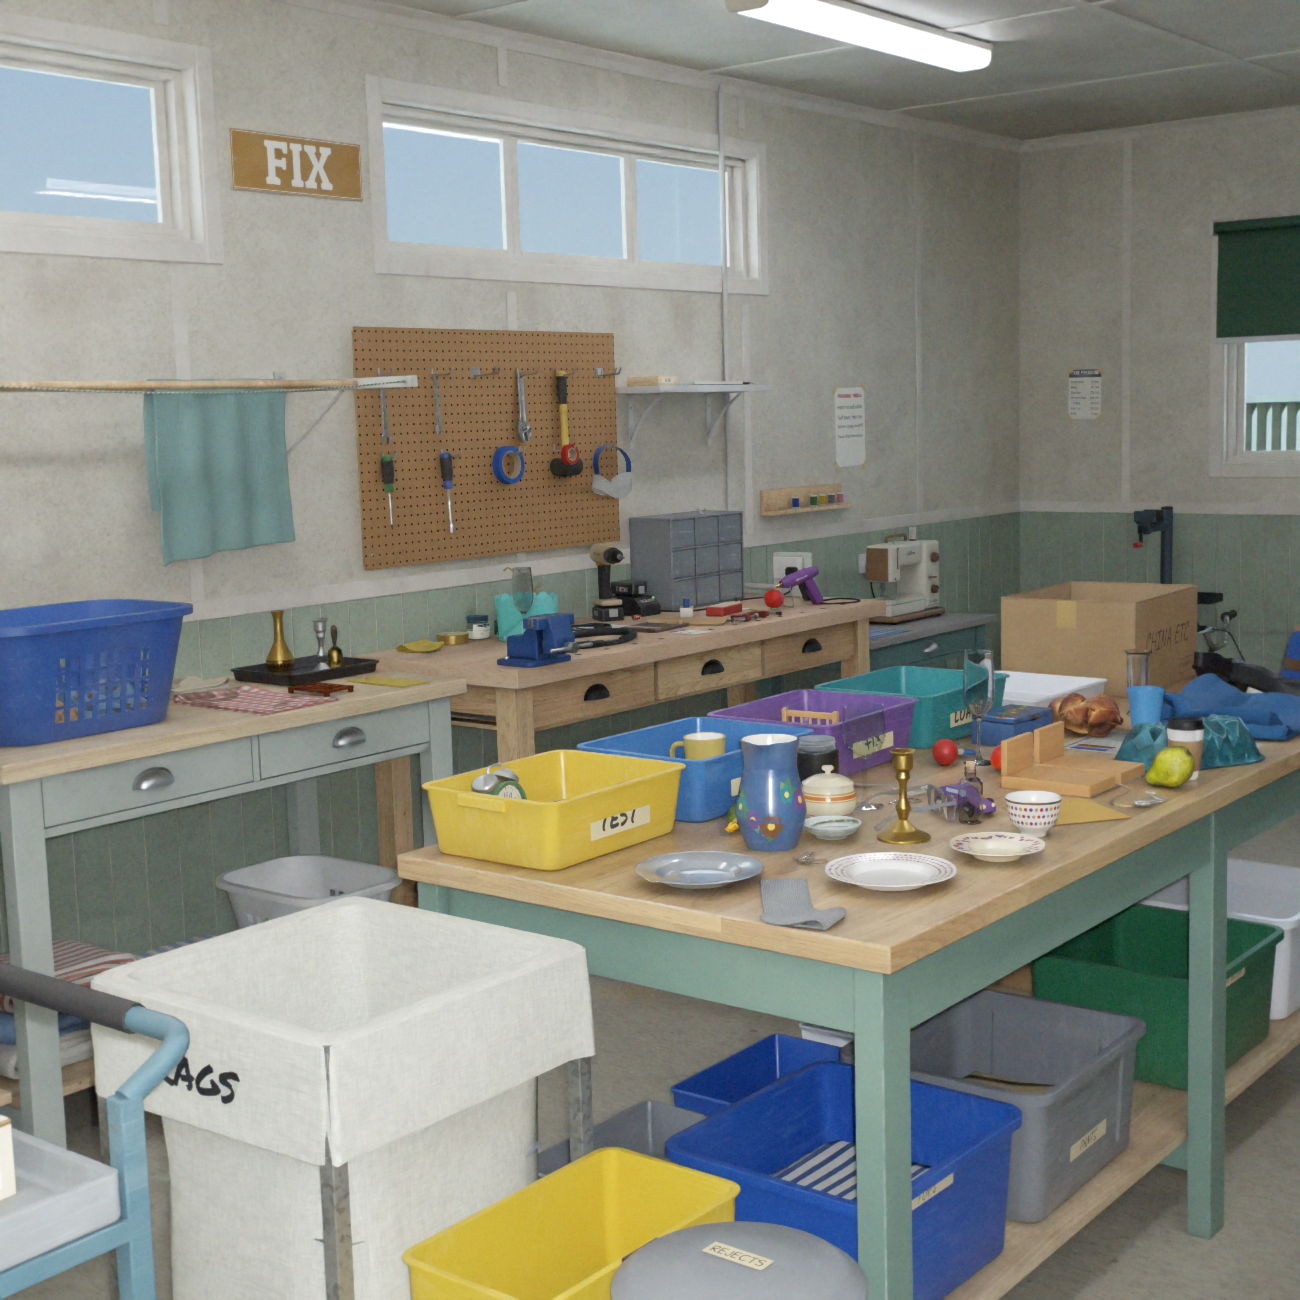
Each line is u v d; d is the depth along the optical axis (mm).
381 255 4931
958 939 2423
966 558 7641
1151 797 3087
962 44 5465
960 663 7652
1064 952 3809
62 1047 3820
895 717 3443
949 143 7335
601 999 4759
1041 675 4179
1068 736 3665
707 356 6133
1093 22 5365
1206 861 3211
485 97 5213
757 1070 3545
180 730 3800
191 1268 2443
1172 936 3925
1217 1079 3297
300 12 4674
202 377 4495
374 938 2746
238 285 4566
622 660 4880
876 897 2509
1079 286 7710
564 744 5656
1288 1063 4175
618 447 5787
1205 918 3244
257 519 4486
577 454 5478
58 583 4208
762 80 6151
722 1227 2200
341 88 4796
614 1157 2514
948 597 7538
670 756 3299
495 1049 2376
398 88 4946
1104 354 7676
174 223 4492
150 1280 1681
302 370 4745
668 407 5980
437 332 5091
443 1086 2302
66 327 4186
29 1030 3567
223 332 4538
